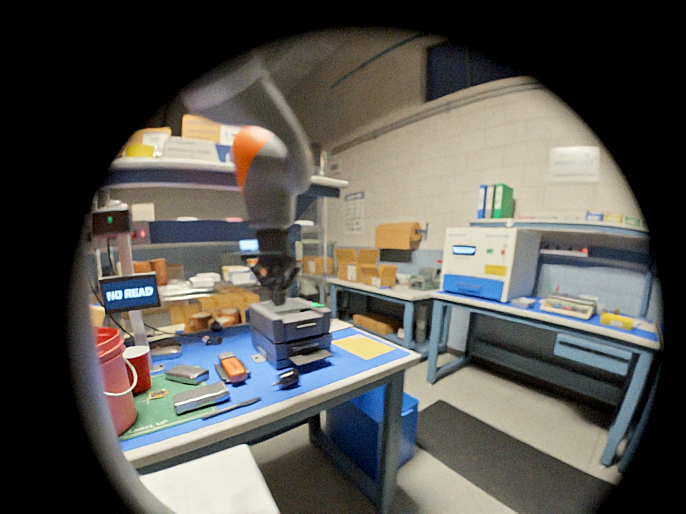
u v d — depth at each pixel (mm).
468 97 2317
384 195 3497
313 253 5149
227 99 326
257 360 839
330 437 1678
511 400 2184
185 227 964
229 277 1525
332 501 1270
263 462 1495
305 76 4443
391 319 3594
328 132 4199
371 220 3781
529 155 2067
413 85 2783
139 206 1061
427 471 1470
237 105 340
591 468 1396
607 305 1840
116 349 456
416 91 2774
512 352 2450
